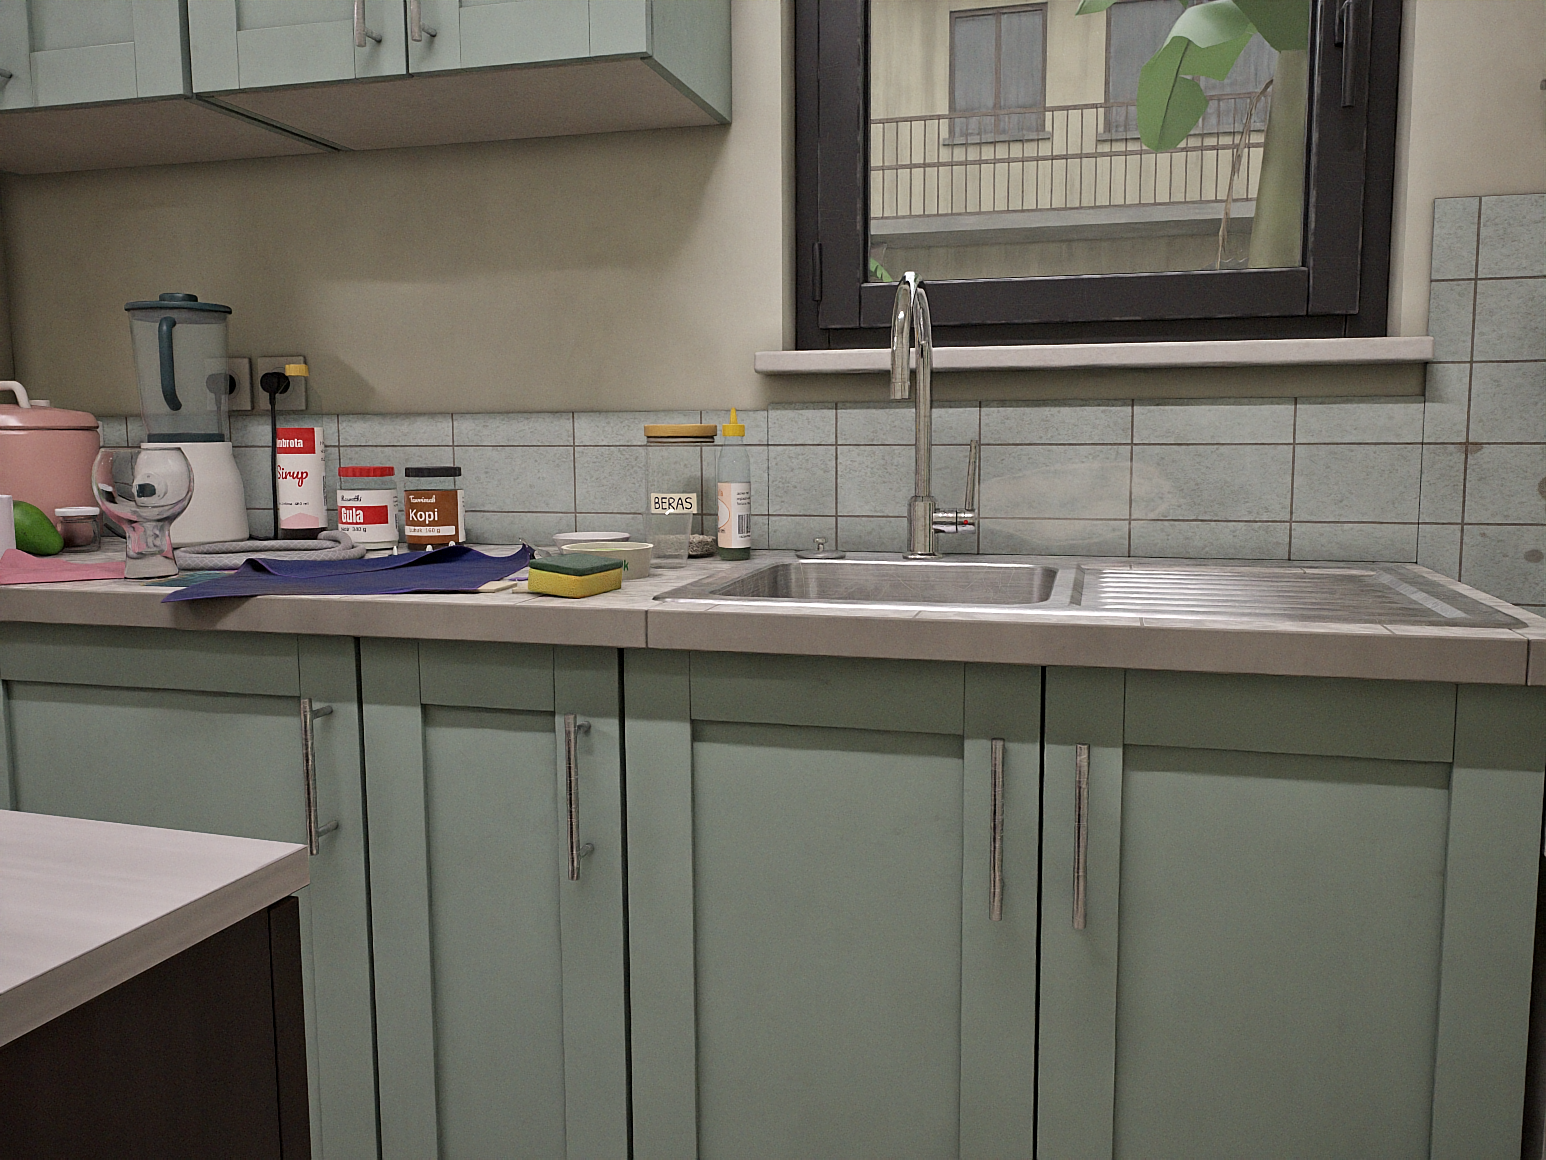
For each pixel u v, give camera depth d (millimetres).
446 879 1307
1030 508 1654
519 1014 1302
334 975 1347
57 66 1596
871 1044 1203
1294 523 1570
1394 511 1539
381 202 1860
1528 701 1014
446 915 1312
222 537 1801
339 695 1307
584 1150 1290
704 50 1583
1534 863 1026
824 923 1202
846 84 1716
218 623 1301
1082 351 1574
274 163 1900
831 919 1200
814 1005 1214
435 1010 1327
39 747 1429
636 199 1757
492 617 1217
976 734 1135
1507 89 1465
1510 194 1470
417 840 1302
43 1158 342
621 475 1800
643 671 1214
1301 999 1094
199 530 1779
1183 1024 1123
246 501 1969
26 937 362
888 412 1689
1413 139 1496
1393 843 1060
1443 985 1054
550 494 1832
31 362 2057
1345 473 1549
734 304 1736
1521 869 1029
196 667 1351
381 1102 1349
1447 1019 1057
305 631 1275
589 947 1263
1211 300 1624
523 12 1425
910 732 1160
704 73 1585
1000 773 1090
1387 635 1009
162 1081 382
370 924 1336
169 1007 384
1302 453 1559
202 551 1702
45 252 2027
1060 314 1675
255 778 1356
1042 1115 1158
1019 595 1526
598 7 1401
